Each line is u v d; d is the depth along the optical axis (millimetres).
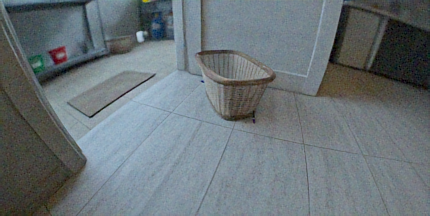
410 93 1008
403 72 1195
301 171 409
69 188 300
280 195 347
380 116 642
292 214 294
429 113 643
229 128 600
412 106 747
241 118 640
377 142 468
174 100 775
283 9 662
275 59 829
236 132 580
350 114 672
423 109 701
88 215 253
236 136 560
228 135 565
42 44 1045
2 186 151
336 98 832
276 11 682
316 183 363
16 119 190
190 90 874
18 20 740
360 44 1381
